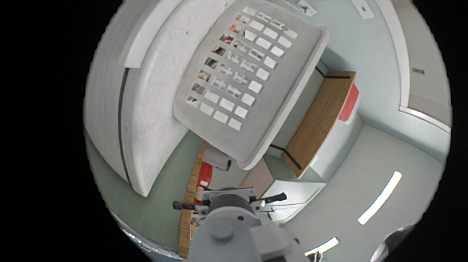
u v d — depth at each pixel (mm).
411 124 441
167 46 96
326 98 809
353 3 202
